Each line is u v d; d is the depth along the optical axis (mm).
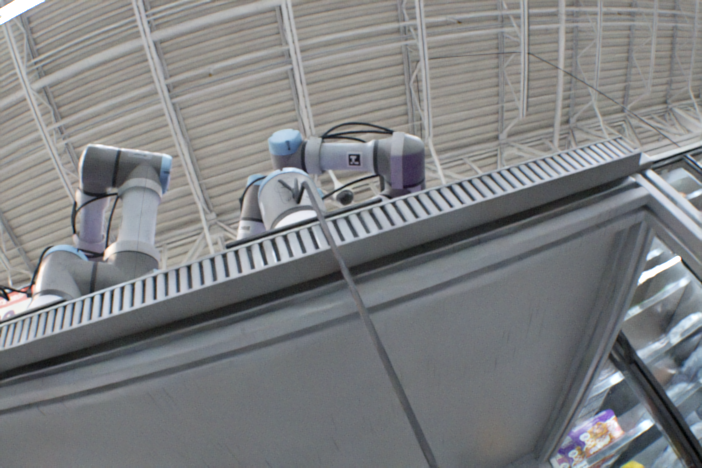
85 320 414
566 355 763
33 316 429
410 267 477
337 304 441
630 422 2053
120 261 681
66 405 424
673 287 1769
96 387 433
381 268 468
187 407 546
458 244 478
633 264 573
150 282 442
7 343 402
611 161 480
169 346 429
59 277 607
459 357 643
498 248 462
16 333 412
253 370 534
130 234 719
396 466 828
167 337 443
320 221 433
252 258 450
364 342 558
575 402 819
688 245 448
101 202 788
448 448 847
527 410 859
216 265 446
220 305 443
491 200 460
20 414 414
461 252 467
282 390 573
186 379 446
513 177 481
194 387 525
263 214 674
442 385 678
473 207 459
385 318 471
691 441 1207
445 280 463
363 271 468
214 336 432
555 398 875
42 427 502
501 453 979
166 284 441
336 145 839
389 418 694
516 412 845
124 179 775
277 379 556
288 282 449
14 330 421
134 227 726
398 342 577
